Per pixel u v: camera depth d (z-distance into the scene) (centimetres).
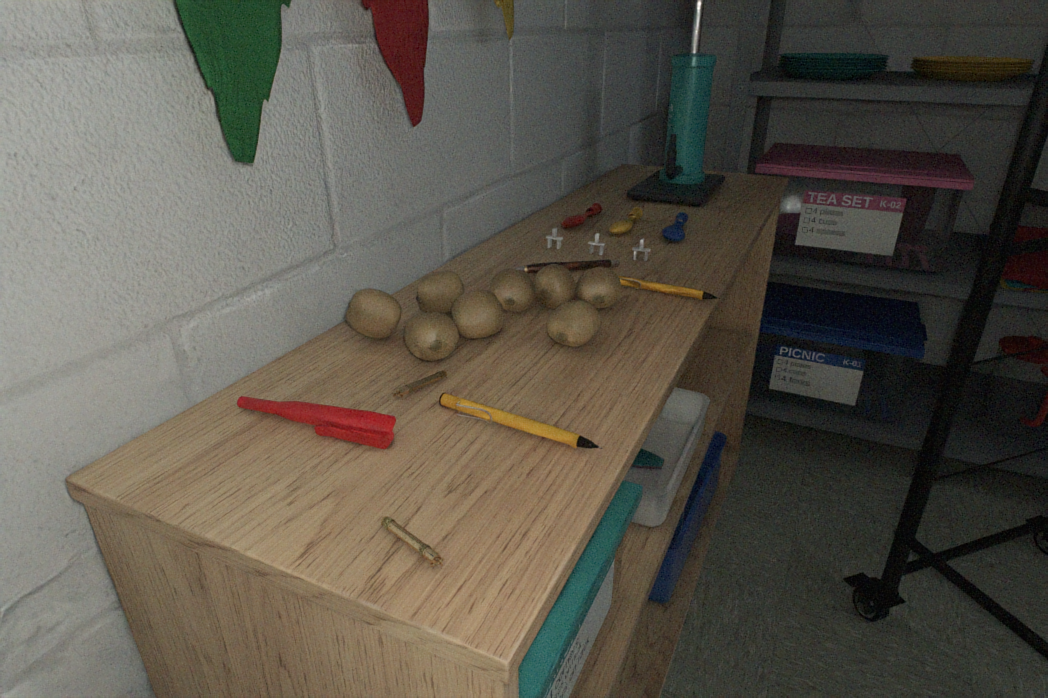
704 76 110.0
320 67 61.8
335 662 40.2
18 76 39.9
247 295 59.4
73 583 49.2
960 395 99.3
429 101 78.3
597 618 69.4
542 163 111.2
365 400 53.9
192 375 55.5
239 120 50.0
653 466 99.2
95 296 46.7
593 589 61.0
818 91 135.0
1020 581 131.4
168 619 48.2
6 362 42.3
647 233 95.8
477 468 45.7
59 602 48.5
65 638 49.9
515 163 101.5
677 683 111.5
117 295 48.1
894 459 167.9
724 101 186.3
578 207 109.3
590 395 54.5
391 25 63.9
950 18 157.8
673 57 110.8
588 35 117.7
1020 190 85.8
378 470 45.5
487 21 86.5
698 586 130.6
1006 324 178.3
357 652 38.6
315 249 65.7
